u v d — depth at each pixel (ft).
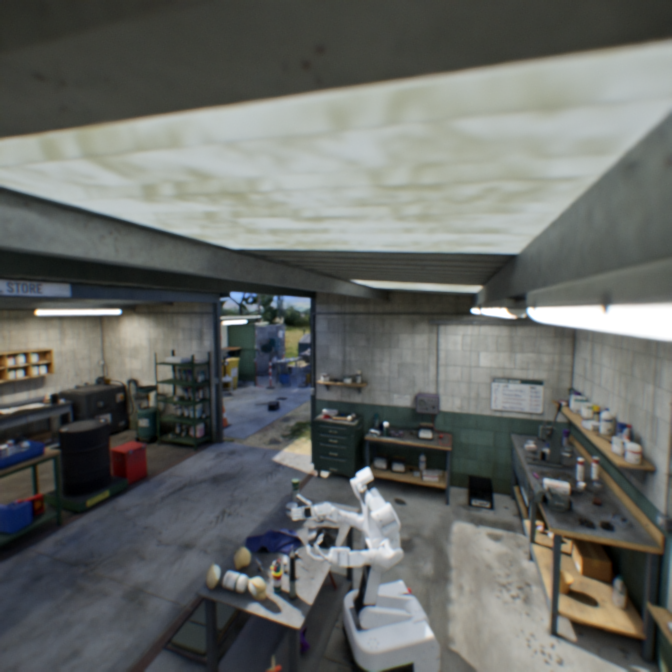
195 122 1.553
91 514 14.493
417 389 17.033
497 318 15.611
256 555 8.178
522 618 9.605
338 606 9.170
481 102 1.186
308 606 6.772
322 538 8.488
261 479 17.473
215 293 21.364
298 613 6.616
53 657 8.526
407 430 16.963
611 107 1.106
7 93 1.273
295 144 1.530
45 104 1.333
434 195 2.091
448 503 15.186
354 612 8.540
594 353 12.526
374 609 7.989
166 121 1.595
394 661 7.532
